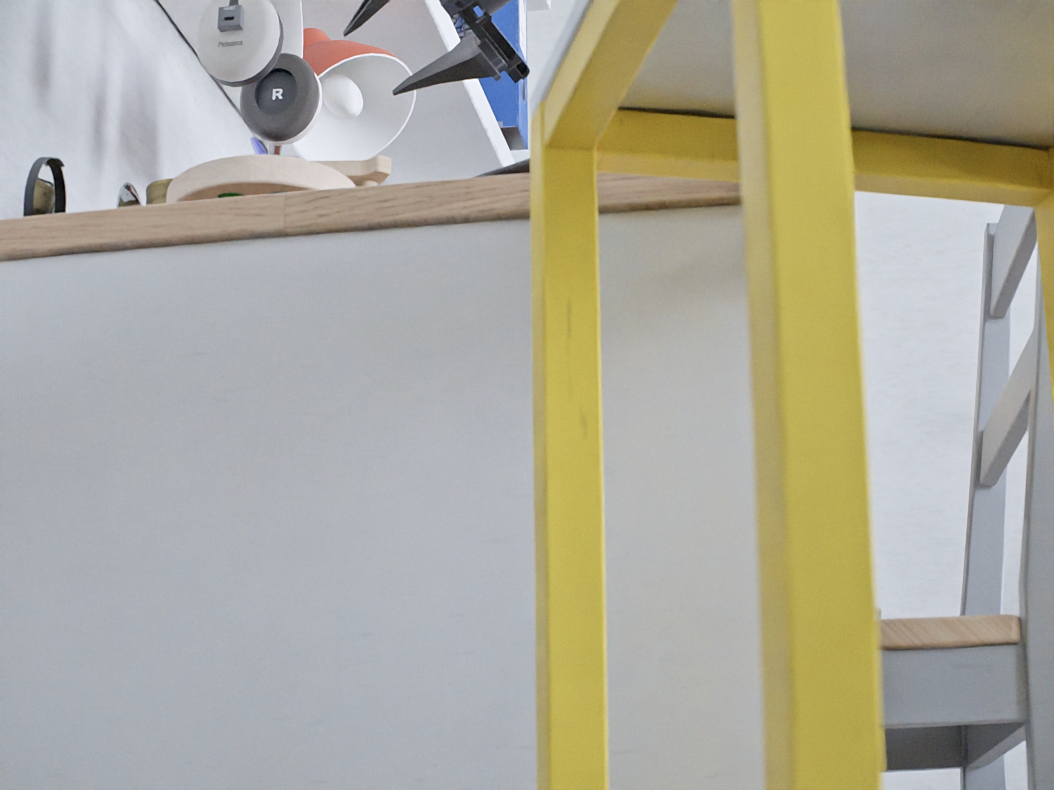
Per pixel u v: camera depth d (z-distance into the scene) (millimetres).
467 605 1223
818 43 719
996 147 1196
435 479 1247
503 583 1223
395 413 1263
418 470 1251
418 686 1214
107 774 1233
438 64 1505
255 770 1217
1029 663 1243
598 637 1063
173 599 1256
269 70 1598
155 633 1252
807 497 671
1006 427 1482
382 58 1834
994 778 1572
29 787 1239
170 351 1301
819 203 701
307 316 1291
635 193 1264
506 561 1226
